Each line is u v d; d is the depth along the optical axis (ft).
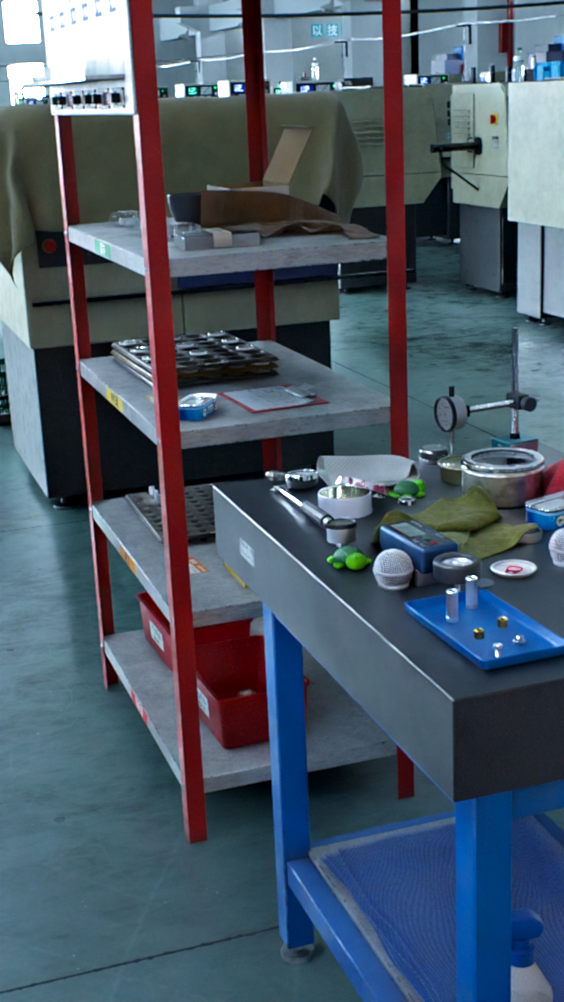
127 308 16.178
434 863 7.426
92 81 8.487
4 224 15.284
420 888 7.200
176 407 8.332
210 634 10.607
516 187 27.529
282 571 6.313
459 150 31.119
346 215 16.743
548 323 27.869
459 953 5.362
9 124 15.054
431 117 32.581
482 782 4.763
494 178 30.774
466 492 6.759
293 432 8.633
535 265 27.551
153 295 8.105
